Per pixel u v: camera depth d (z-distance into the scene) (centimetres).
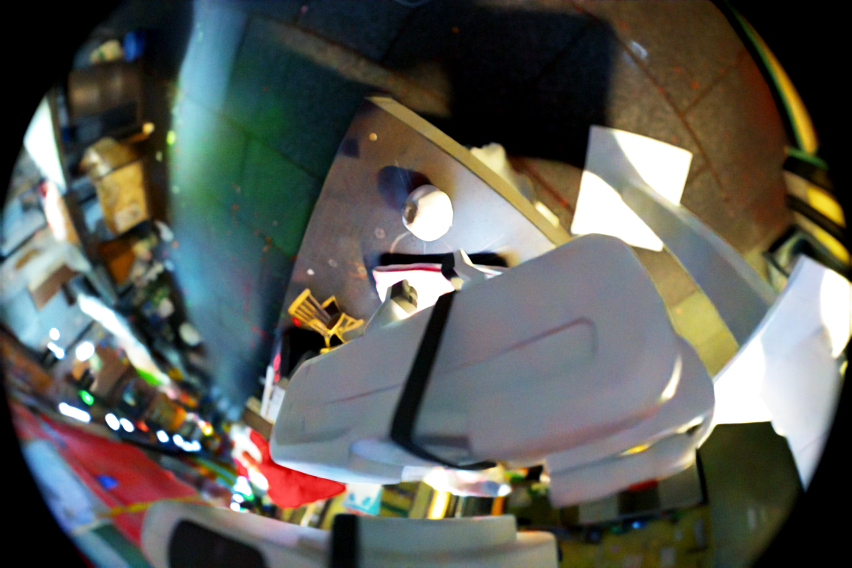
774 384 16.2
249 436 239.5
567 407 6.1
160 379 368.9
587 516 176.1
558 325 7.9
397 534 5.2
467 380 9.0
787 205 44.7
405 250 30.0
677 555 98.6
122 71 67.0
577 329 7.6
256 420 141.3
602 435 5.9
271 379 75.5
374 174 25.1
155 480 266.2
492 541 5.3
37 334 147.4
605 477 5.2
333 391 12.6
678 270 91.4
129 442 317.7
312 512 295.9
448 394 9.1
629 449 5.4
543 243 24.6
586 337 7.2
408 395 8.1
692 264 42.9
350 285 36.1
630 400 5.2
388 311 16.4
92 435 194.3
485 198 23.6
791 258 50.5
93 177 105.4
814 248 36.0
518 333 8.6
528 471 288.0
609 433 5.8
